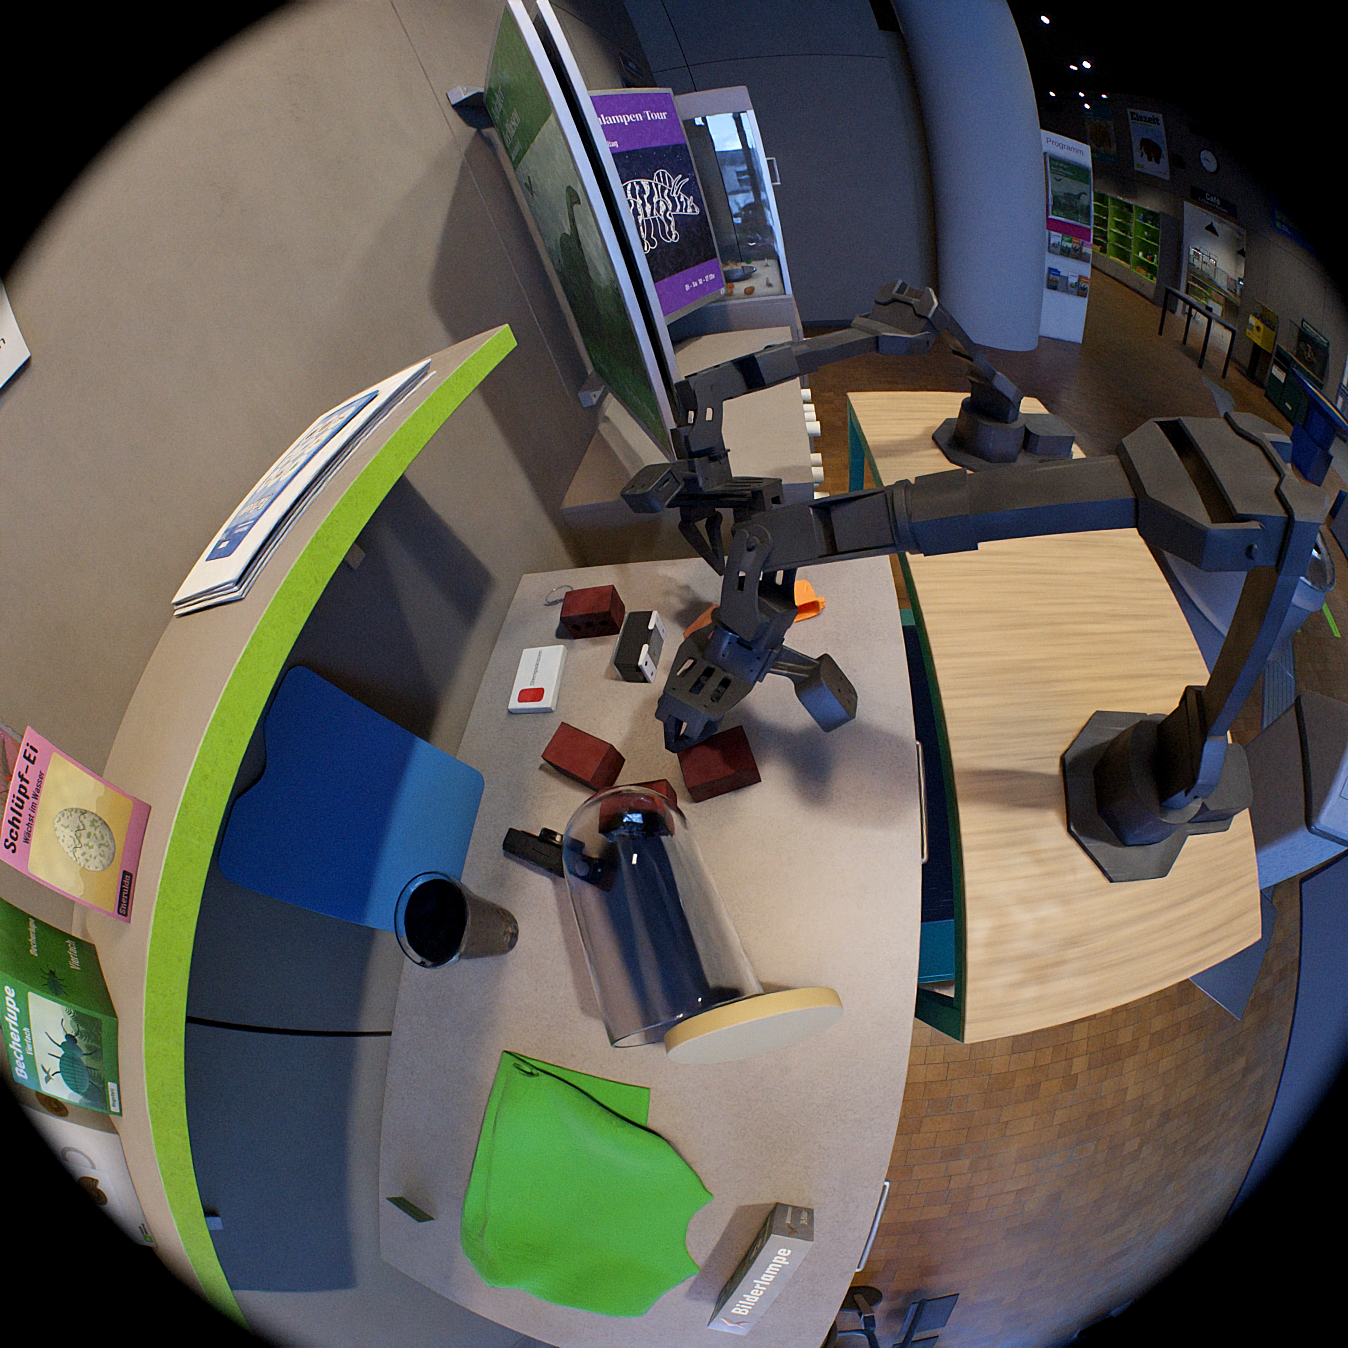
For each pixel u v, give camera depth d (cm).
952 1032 34.4
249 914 30.3
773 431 90.1
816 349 43.2
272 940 32.1
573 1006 43.0
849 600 61.4
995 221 171.3
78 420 11.7
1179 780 26.5
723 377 41.9
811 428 116.0
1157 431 14.4
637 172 74.5
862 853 44.9
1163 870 30.4
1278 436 7.5
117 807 11.0
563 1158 32.2
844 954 40.1
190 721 15.0
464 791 56.9
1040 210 148.7
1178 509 12.4
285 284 27.7
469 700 67.6
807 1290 17.9
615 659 60.1
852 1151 28.3
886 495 24.8
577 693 64.3
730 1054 33.7
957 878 42.1
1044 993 30.5
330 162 23.4
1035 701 46.3
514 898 51.1
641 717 59.9
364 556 46.9
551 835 47.9
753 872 46.9
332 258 32.0
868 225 228.3
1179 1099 41.1
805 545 28.7
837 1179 26.8
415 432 26.2
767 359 40.1
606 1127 32.0
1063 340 258.1
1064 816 38.9
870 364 266.0
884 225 224.5
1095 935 31.3
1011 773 43.3
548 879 51.5
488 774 61.0
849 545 27.5
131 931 9.6
